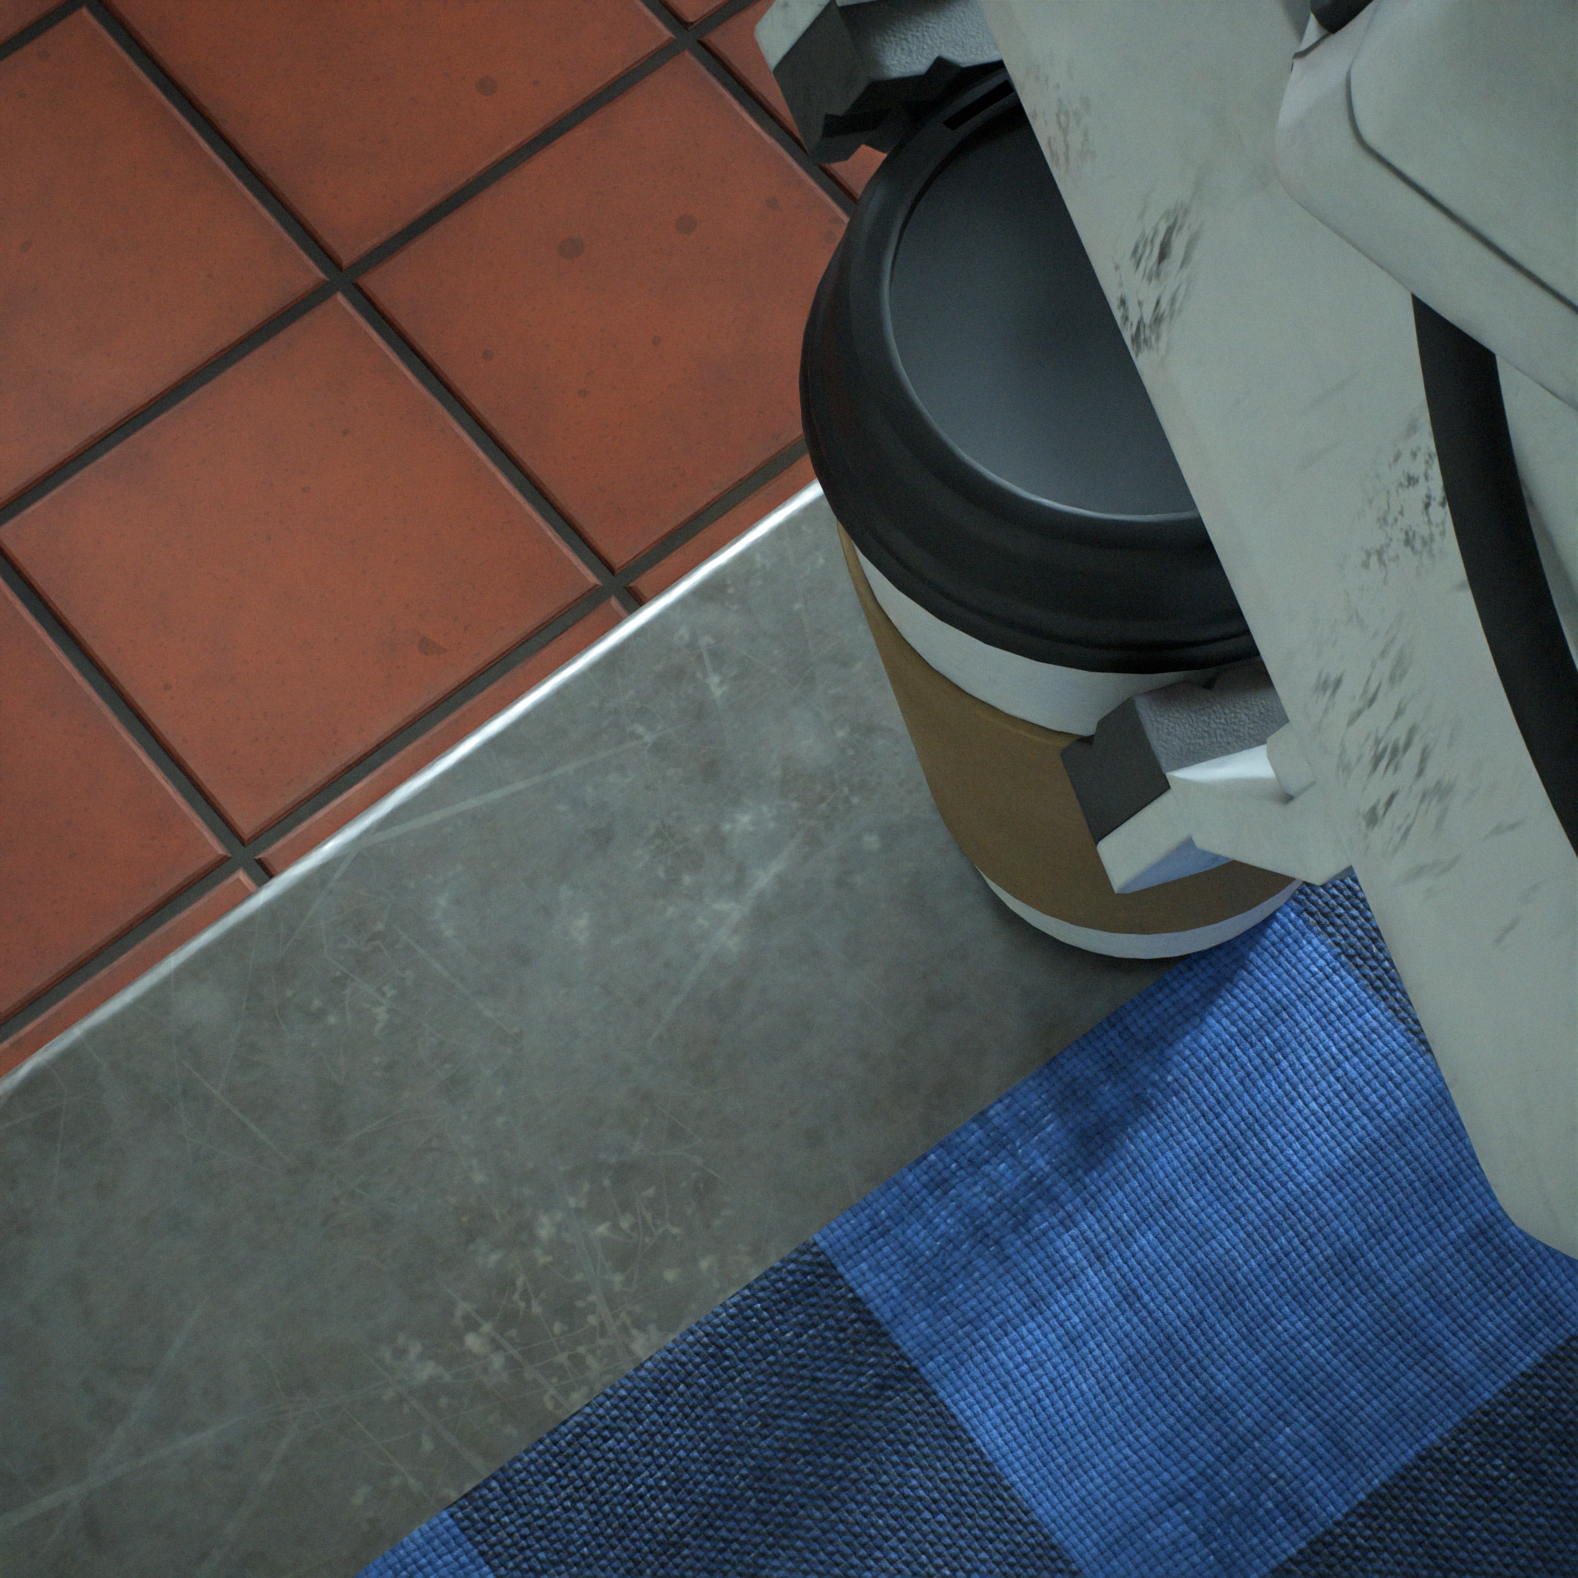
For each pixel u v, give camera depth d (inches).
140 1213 19.53
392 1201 19.51
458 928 20.06
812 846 20.18
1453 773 14.02
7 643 60.60
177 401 62.20
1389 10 9.93
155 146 63.92
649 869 20.15
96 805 59.52
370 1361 19.21
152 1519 18.94
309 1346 19.24
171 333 62.59
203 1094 19.75
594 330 62.42
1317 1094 19.50
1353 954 19.78
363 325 62.57
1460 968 14.20
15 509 61.55
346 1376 19.18
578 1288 19.32
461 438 61.74
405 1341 19.24
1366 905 19.88
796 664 20.57
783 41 17.00
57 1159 19.64
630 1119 19.64
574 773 20.37
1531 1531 18.65
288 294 62.80
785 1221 19.42
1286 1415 18.89
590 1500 18.83
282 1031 19.87
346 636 60.49
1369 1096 19.49
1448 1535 18.65
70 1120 19.72
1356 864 14.59
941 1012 19.81
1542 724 11.17
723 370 62.08
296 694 60.14
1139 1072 19.57
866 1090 19.67
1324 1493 18.74
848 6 16.66
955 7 16.89
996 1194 19.35
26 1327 19.32
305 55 64.53
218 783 59.61
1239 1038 19.63
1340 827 14.61
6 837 59.36
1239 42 14.13
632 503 61.23
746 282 62.67
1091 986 19.84
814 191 63.28
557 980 19.93
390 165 63.68
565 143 63.75
